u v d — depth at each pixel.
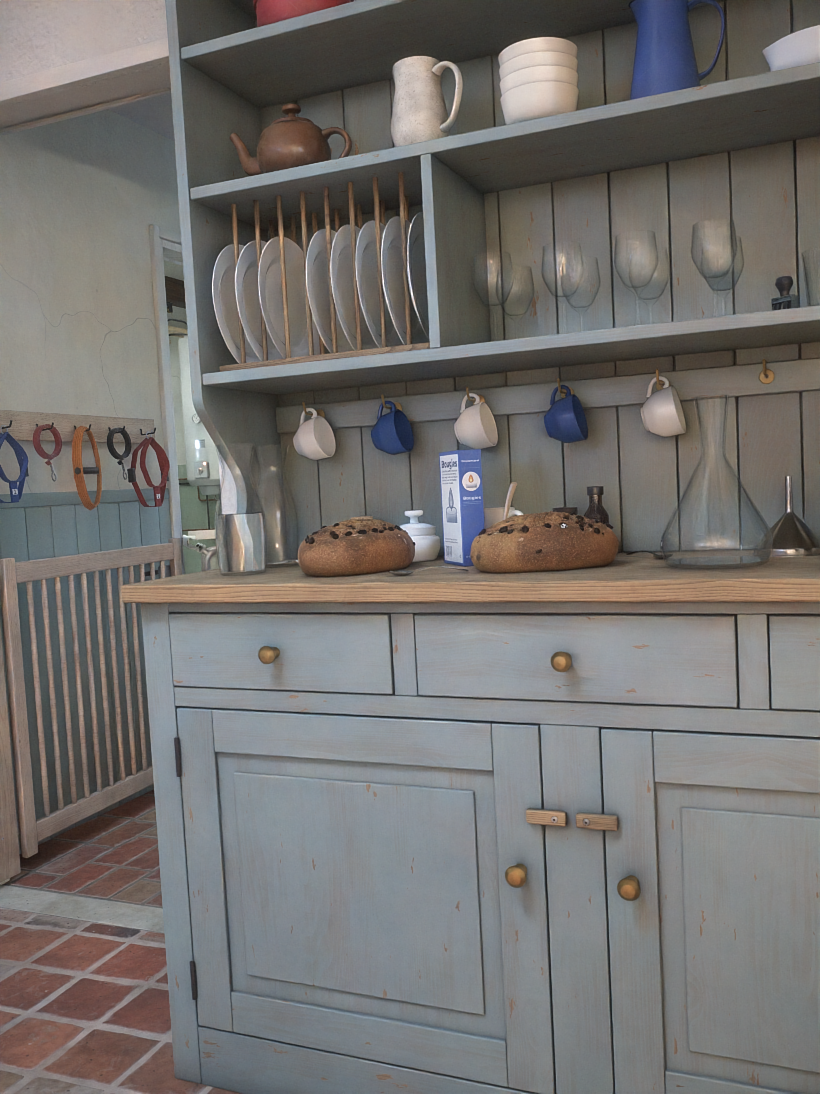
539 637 1.482
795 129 1.650
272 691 1.680
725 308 1.773
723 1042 1.431
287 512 2.162
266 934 1.729
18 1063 1.914
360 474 2.085
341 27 1.751
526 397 1.913
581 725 1.473
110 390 3.505
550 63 1.641
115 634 3.490
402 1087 1.645
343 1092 1.692
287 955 1.716
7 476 3.058
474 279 1.864
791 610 1.344
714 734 1.399
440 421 2.004
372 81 1.992
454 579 1.536
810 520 1.747
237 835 1.742
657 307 1.819
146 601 1.732
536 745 1.502
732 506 1.796
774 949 1.392
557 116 1.583
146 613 1.770
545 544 1.570
